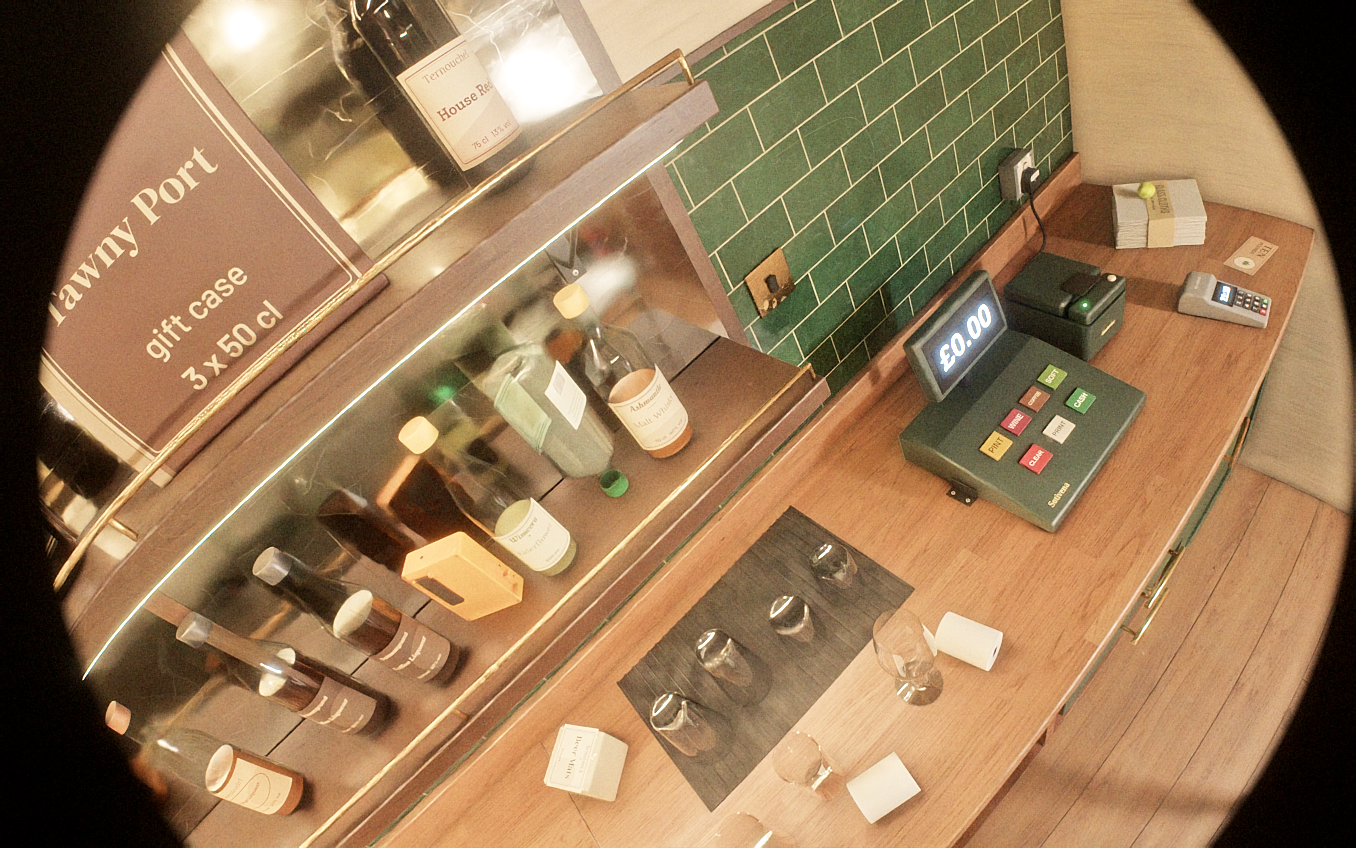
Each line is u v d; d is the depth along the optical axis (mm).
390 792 616
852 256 1046
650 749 940
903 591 937
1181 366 968
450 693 680
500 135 501
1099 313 999
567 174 475
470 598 711
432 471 741
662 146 509
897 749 787
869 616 934
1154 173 1253
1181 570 1509
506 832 938
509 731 977
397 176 588
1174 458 872
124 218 352
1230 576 1431
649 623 1081
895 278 1144
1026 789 1351
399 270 513
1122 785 1255
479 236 465
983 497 973
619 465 828
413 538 760
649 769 918
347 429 658
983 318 978
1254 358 906
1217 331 976
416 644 642
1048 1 1104
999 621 841
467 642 725
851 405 1187
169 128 351
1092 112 1268
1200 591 1449
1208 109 1041
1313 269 1057
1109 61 1146
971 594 887
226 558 624
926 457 1027
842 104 897
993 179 1216
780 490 1158
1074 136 1349
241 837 653
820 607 981
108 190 336
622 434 874
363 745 680
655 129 499
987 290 969
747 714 909
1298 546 1371
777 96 823
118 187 340
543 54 622
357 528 709
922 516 1013
